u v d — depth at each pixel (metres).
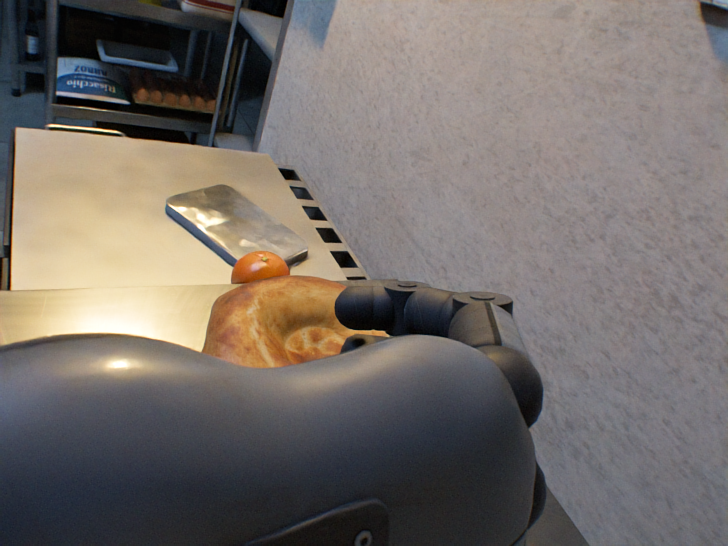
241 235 0.795
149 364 0.063
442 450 0.079
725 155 0.438
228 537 0.059
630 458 0.517
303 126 1.115
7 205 0.695
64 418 0.055
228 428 0.063
